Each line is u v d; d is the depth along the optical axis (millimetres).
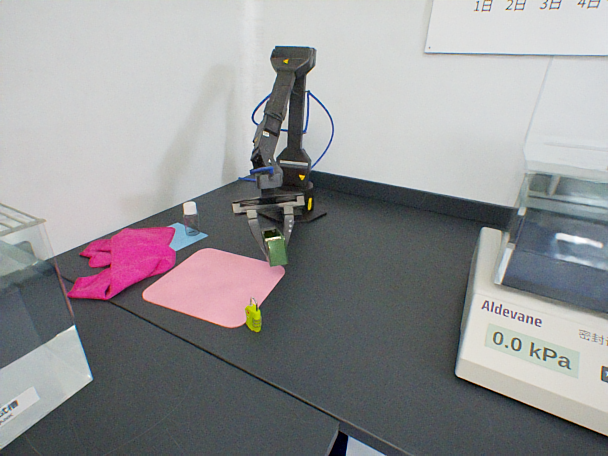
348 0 978
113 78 794
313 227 941
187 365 506
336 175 1186
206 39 1009
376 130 1077
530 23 800
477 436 424
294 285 695
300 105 925
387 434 422
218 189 1189
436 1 871
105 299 640
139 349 531
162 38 881
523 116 882
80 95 739
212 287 676
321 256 802
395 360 528
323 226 949
